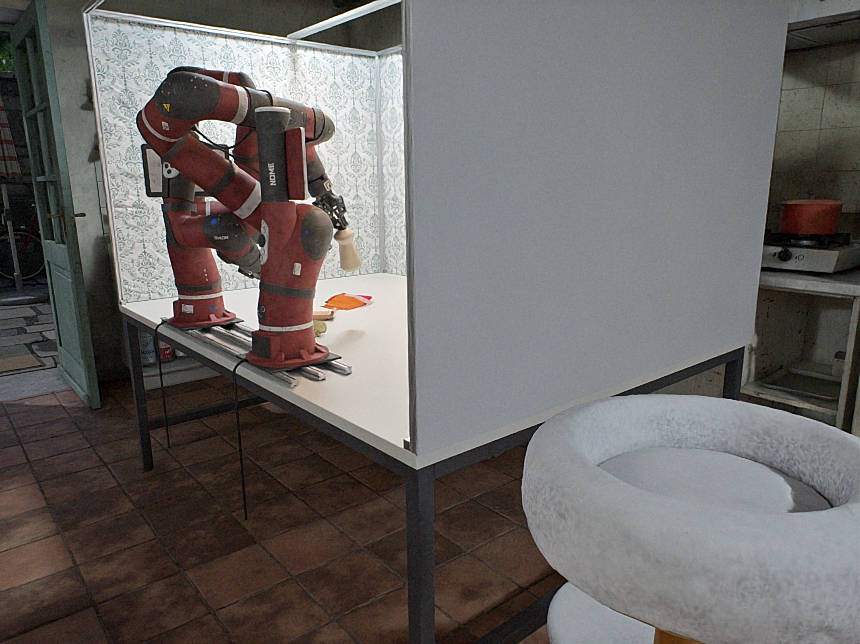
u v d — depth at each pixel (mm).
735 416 704
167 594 1848
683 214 1513
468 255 1076
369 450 1220
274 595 1837
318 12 4347
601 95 1236
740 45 1554
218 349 1768
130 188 2461
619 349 1430
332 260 3104
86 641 1663
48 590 1875
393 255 3222
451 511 2295
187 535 2158
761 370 2228
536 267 1196
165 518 2269
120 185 2437
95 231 3700
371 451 1215
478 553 2033
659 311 1516
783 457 663
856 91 2200
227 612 1767
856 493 527
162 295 2607
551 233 1208
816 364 2386
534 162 1144
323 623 1720
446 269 1049
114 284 3761
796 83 2339
